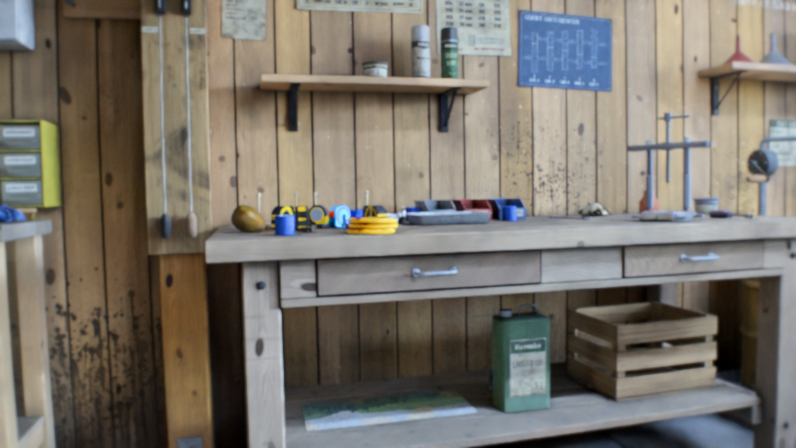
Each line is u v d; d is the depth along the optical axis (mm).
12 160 1752
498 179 2307
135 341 2020
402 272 1489
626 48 2415
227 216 2072
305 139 2125
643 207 2336
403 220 1981
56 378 1962
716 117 2537
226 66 2047
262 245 1371
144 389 2034
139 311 2018
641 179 2459
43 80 1910
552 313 2390
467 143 2270
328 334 2177
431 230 1588
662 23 2450
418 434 1665
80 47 1934
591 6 2369
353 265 1458
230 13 2038
